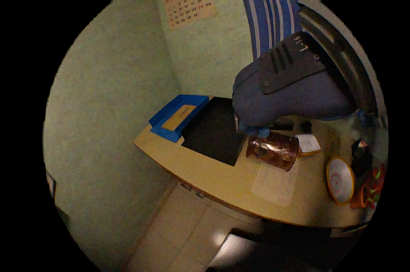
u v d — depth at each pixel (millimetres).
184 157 433
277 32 186
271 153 288
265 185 313
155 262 493
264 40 238
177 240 719
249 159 385
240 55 438
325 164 293
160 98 684
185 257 589
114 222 418
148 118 648
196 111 561
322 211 189
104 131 378
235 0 177
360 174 140
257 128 126
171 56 595
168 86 706
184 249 653
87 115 252
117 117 439
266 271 315
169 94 744
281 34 177
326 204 197
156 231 772
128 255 416
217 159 401
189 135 504
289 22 121
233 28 327
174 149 468
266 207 267
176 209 945
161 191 933
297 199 254
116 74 334
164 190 972
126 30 212
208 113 594
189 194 1046
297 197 258
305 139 360
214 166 389
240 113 74
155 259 524
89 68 157
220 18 295
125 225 519
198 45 472
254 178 336
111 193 442
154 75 565
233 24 307
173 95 782
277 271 278
